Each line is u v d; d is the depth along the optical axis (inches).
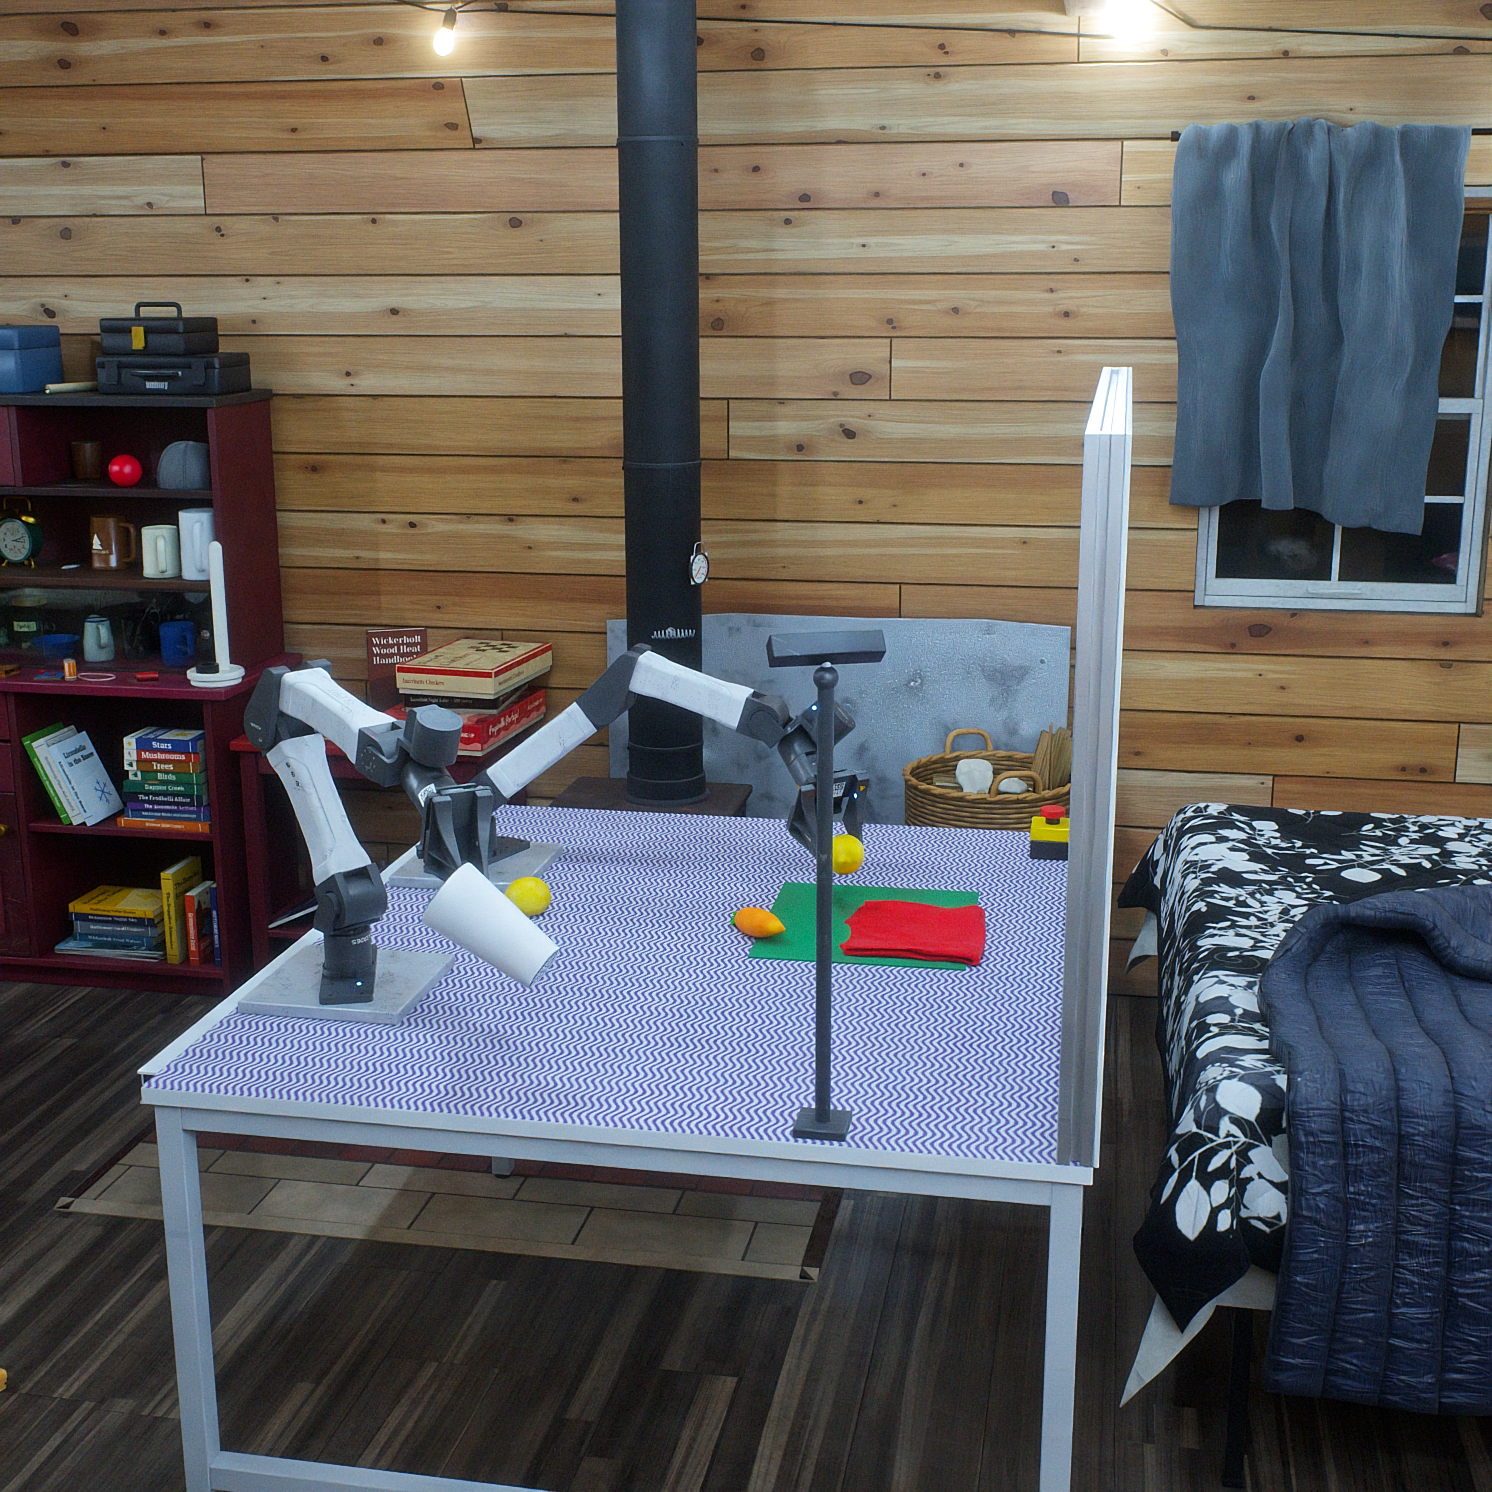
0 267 182.92
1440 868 136.35
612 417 175.14
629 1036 96.08
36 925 180.54
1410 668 167.02
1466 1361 97.64
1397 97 155.02
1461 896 115.20
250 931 181.60
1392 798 169.98
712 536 176.00
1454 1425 112.76
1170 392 165.36
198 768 174.53
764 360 171.26
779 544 174.99
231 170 176.43
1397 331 156.19
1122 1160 146.19
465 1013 99.11
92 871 190.21
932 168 164.67
